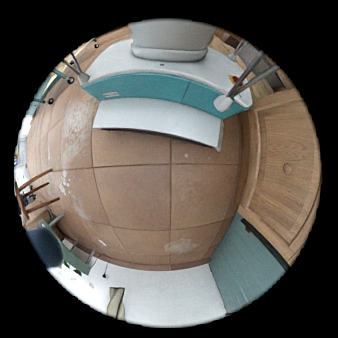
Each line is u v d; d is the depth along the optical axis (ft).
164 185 1.260
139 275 1.497
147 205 1.323
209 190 1.344
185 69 0.260
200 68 0.253
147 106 0.611
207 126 0.690
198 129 0.694
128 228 1.438
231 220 1.645
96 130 0.968
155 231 1.490
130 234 1.489
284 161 0.333
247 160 1.098
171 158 1.183
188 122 0.673
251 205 0.844
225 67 0.227
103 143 1.037
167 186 1.267
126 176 1.186
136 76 0.300
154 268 1.873
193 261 2.115
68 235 1.647
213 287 0.804
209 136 0.714
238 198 1.311
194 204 1.385
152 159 1.160
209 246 1.883
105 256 1.858
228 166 1.270
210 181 1.305
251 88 0.503
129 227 1.432
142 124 0.651
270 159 0.542
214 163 1.246
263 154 0.653
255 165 0.804
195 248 1.814
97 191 1.207
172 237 1.574
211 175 1.281
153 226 1.449
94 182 1.165
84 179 1.133
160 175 1.220
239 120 1.076
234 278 0.534
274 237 0.269
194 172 1.247
